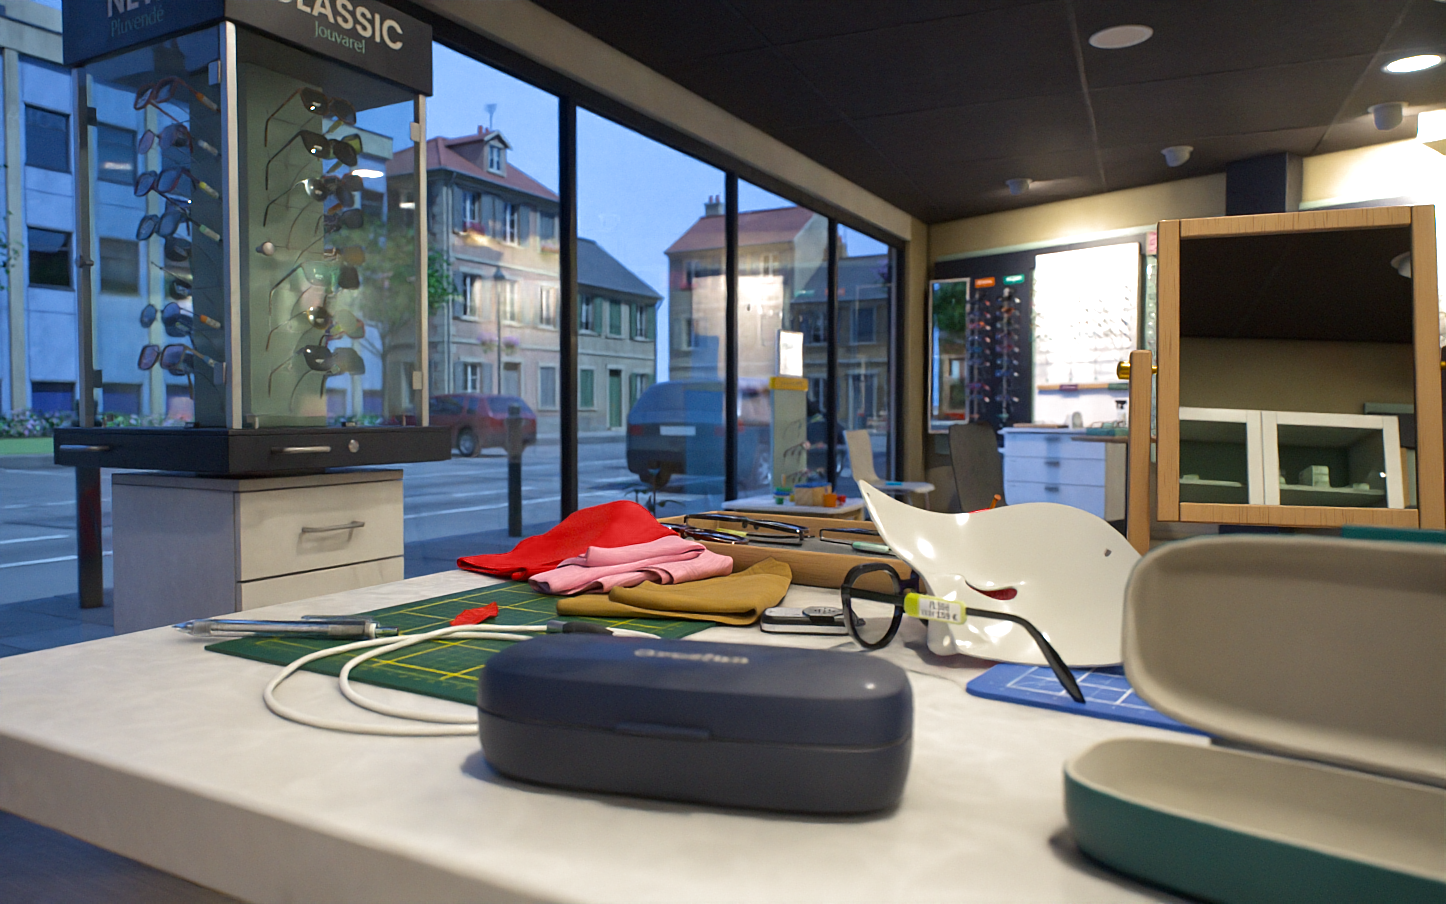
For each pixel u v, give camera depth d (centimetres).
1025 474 721.7
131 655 56.8
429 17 344.7
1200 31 416.2
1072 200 741.9
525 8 382.2
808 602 72.7
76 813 41.1
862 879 29.5
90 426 208.5
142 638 61.1
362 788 36.6
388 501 221.9
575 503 423.7
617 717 34.9
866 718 33.1
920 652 57.5
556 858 30.9
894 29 414.1
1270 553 34.4
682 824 33.4
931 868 30.2
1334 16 400.5
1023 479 723.1
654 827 33.2
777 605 71.5
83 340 206.9
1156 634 36.6
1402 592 32.1
